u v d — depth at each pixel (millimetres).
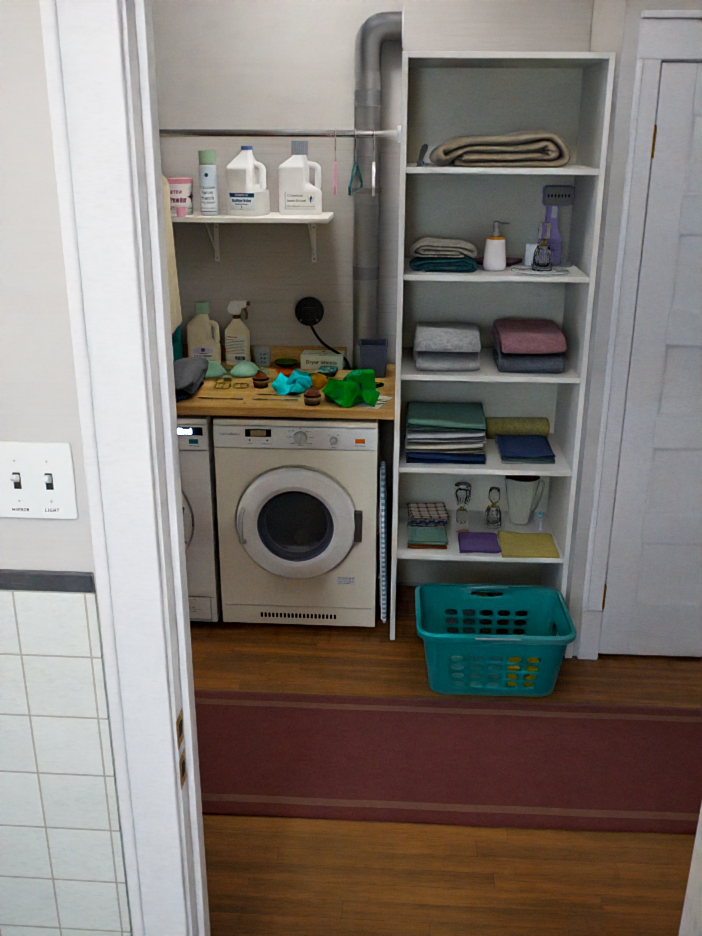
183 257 3778
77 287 1159
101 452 1242
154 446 1251
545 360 3141
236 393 3423
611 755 2835
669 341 2974
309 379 3434
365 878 2366
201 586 3521
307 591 3502
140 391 1209
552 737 2919
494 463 3299
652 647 3359
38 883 1521
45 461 1261
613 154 2790
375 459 3304
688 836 2511
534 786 2698
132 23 1094
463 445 3260
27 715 1406
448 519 3588
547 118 3243
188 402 3306
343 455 3306
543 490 3639
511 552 3375
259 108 3564
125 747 1402
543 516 3708
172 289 3369
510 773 2754
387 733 2936
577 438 3176
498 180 3324
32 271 1179
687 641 3342
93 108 1091
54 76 1074
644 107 2725
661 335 2969
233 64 3515
